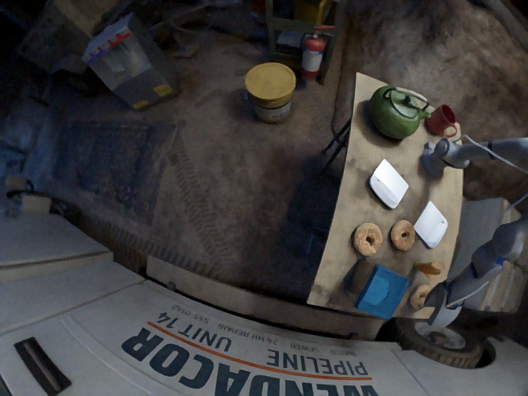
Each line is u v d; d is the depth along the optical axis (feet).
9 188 2.511
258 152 4.458
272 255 4.290
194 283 3.076
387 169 1.628
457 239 2.930
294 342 2.191
